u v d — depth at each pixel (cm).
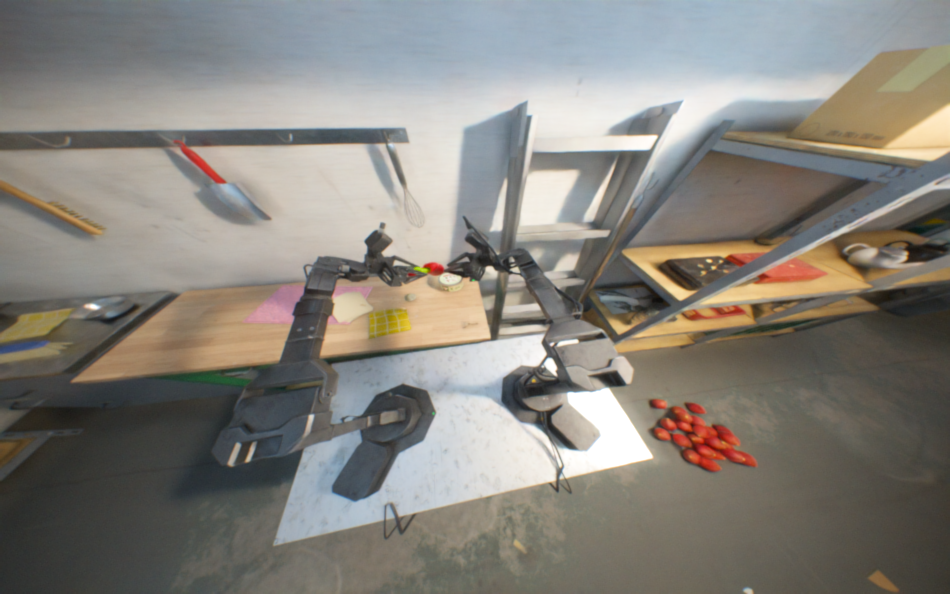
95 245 67.1
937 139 38.8
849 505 97.2
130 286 84.9
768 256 51.0
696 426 113.1
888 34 45.8
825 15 42.1
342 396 62.5
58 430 111.1
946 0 42.4
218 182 51.4
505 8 36.7
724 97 52.4
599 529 91.7
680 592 80.1
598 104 50.5
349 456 52.1
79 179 51.1
